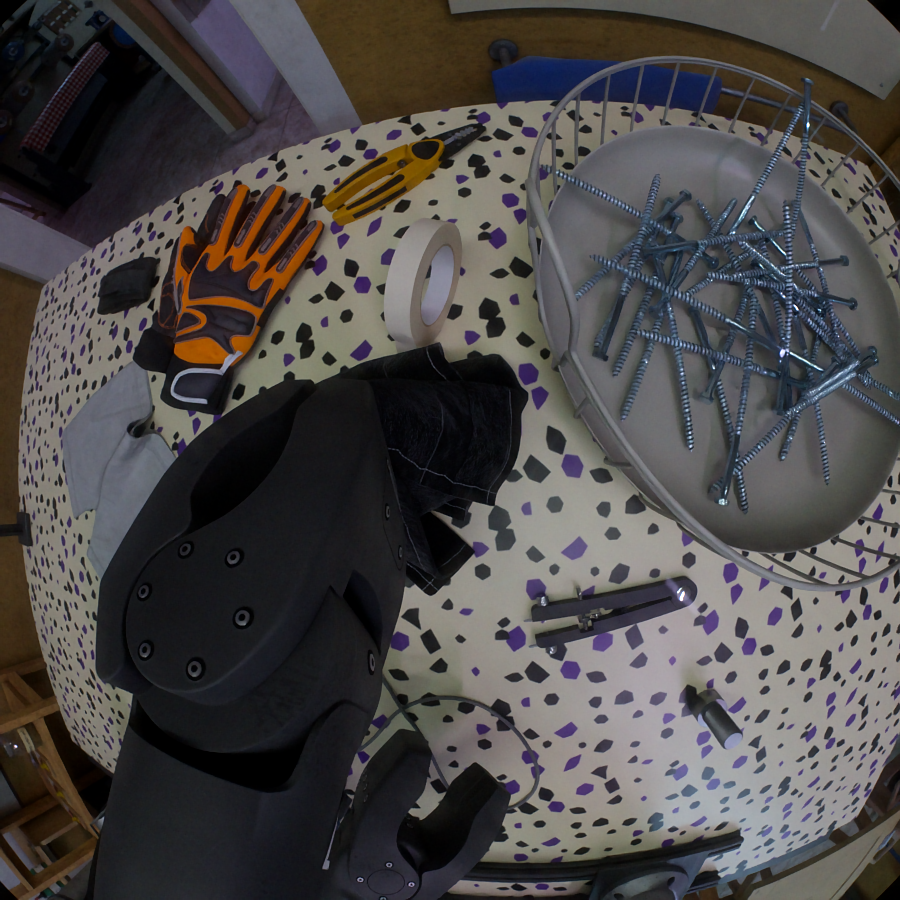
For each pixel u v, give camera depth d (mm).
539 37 327
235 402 356
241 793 57
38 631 445
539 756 289
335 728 81
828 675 236
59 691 433
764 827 225
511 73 339
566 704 288
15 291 579
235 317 318
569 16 282
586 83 177
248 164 378
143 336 336
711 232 258
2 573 549
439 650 310
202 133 1542
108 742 400
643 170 284
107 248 430
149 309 392
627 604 276
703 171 275
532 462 304
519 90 368
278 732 67
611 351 292
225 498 115
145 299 382
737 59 268
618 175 286
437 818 218
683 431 279
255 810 56
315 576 84
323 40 317
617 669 282
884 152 267
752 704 253
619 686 281
